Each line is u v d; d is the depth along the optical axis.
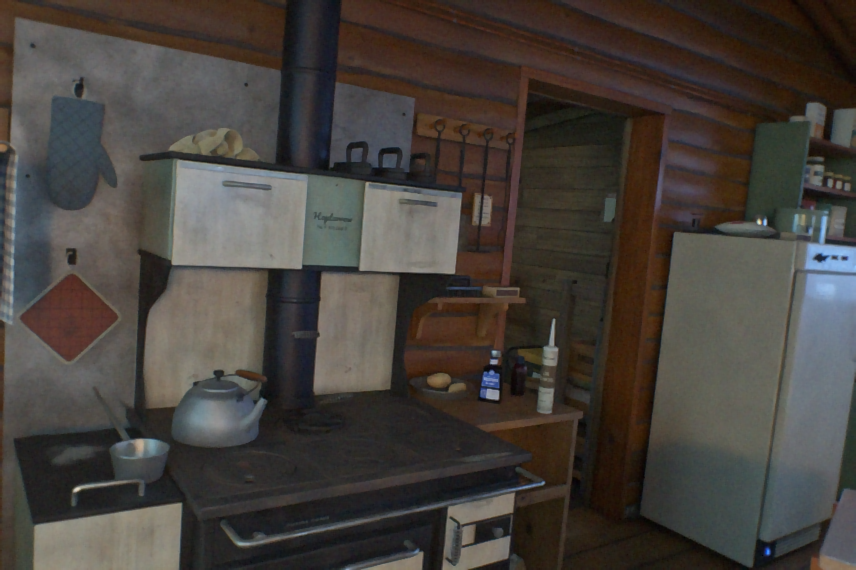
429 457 1.672
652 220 3.162
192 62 1.885
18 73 1.655
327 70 1.875
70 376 1.809
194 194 1.562
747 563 2.882
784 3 3.559
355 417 1.949
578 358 3.723
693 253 3.124
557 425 2.363
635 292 3.235
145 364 1.837
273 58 2.053
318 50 1.850
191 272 1.876
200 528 1.336
